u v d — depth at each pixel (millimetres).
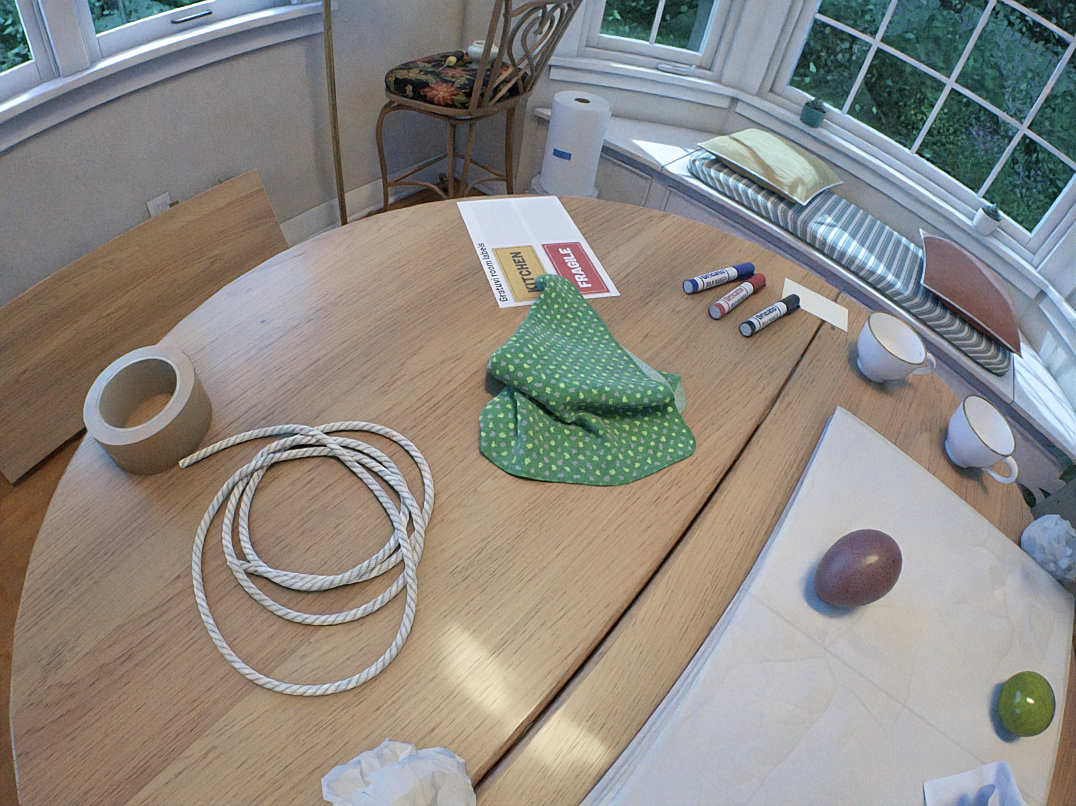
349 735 302
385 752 261
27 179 857
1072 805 285
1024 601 393
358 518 394
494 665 345
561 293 551
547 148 1473
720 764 299
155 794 250
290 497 395
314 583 348
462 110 1327
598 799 285
